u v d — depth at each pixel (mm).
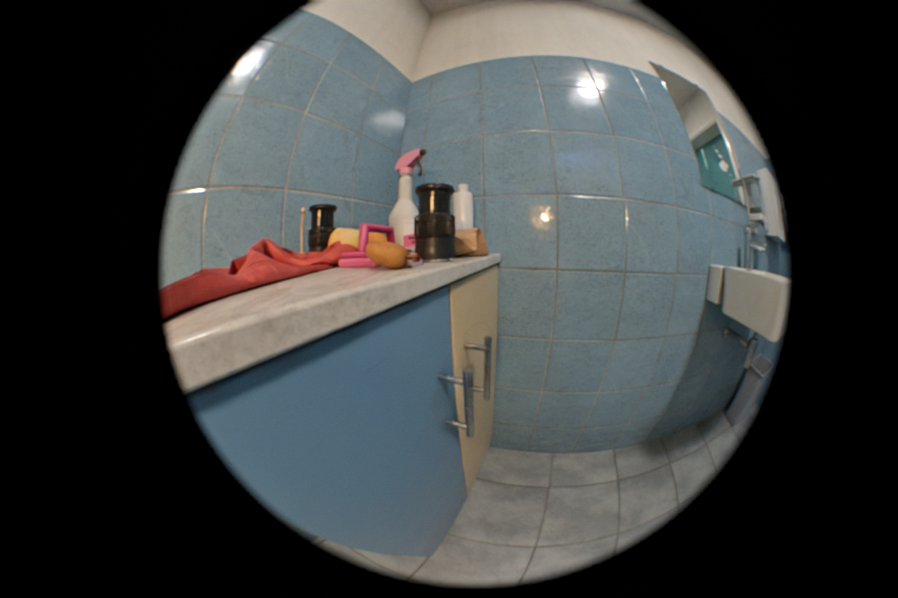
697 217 313
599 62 310
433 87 523
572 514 215
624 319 446
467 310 316
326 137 309
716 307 299
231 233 142
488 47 425
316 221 272
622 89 318
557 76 388
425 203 260
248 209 172
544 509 279
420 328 187
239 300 55
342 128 344
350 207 435
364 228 230
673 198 344
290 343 60
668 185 344
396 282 142
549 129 442
